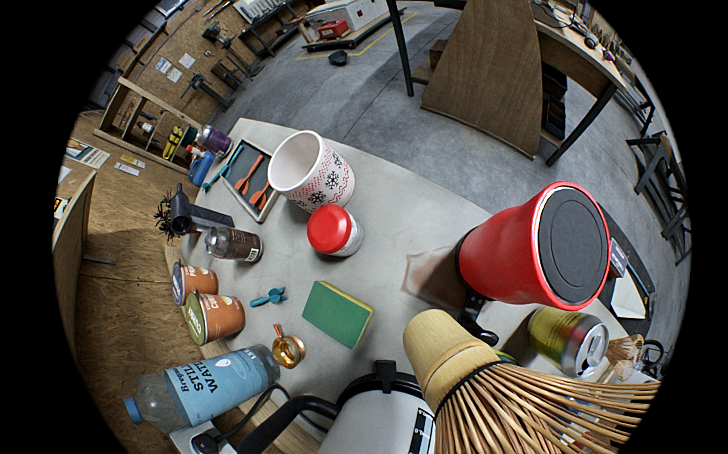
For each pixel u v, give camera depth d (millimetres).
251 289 319
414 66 1310
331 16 1244
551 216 64
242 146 384
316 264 284
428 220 247
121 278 176
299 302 285
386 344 239
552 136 724
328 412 181
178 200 227
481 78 675
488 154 1047
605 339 70
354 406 178
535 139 779
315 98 1565
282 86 1828
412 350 66
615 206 646
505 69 524
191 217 247
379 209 268
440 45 850
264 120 1768
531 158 932
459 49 575
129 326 137
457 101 953
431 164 1148
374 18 1418
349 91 1452
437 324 68
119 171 327
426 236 245
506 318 200
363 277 261
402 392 193
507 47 400
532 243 67
